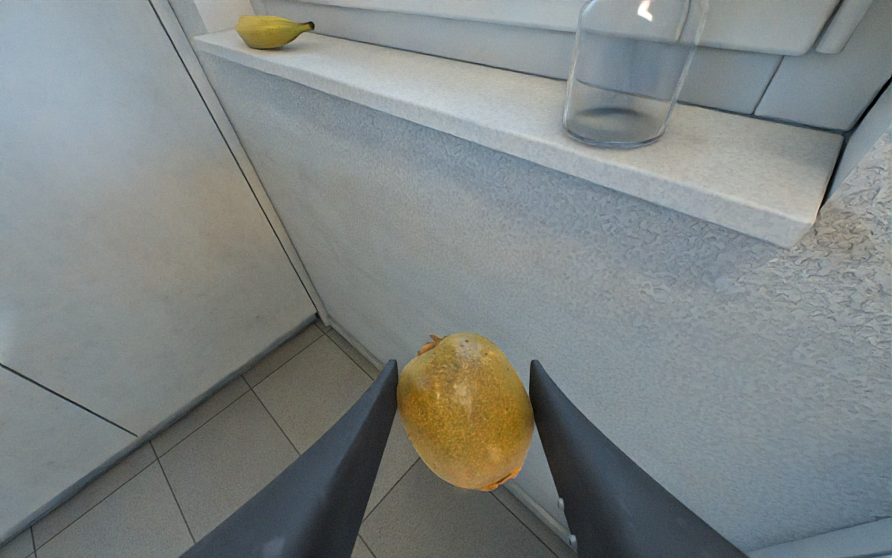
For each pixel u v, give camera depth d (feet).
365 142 1.554
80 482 3.313
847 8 0.632
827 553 0.986
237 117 2.534
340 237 2.488
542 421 0.385
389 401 0.410
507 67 1.214
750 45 0.741
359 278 2.726
